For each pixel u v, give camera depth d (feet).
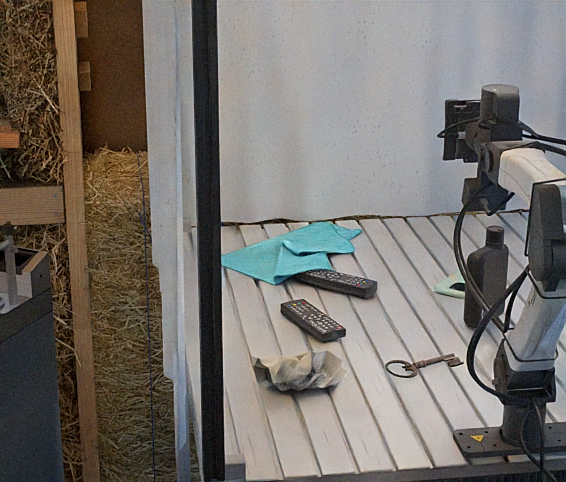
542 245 5.085
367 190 9.108
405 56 8.732
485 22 8.740
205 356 5.346
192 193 8.837
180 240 5.605
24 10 9.084
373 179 9.072
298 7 8.504
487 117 5.930
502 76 8.858
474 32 8.770
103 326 9.886
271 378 6.476
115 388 10.047
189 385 6.582
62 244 9.660
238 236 8.712
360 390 6.527
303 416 6.178
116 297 9.815
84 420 10.177
